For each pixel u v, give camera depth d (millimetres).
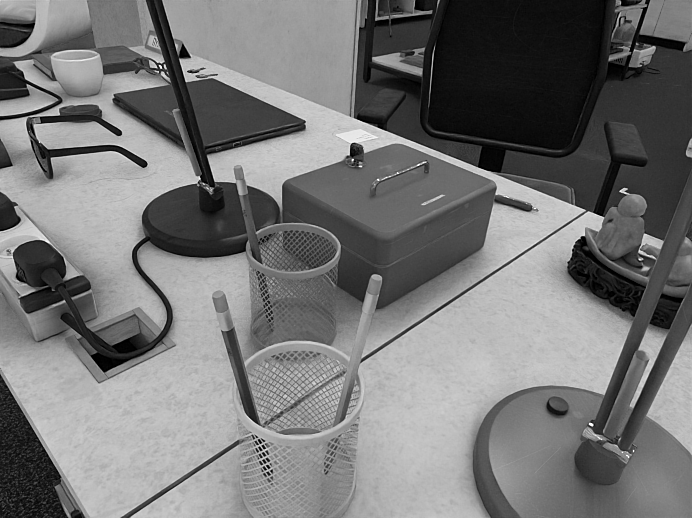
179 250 621
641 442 413
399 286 562
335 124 1013
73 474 387
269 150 894
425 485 395
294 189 584
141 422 427
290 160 864
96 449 405
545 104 1466
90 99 1056
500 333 540
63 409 434
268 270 441
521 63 1452
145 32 1704
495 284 610
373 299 310
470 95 1513
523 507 364
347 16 2259
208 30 1856
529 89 1463
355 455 380
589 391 459
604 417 361
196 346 502
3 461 1219
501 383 483
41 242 506
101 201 720
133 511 369
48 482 1182
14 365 470
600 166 2832
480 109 1522
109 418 429
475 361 505
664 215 2404
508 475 384
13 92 1027
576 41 1392
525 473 385
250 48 2002
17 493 1158
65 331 509
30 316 478
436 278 613
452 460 413
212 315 539
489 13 1429
